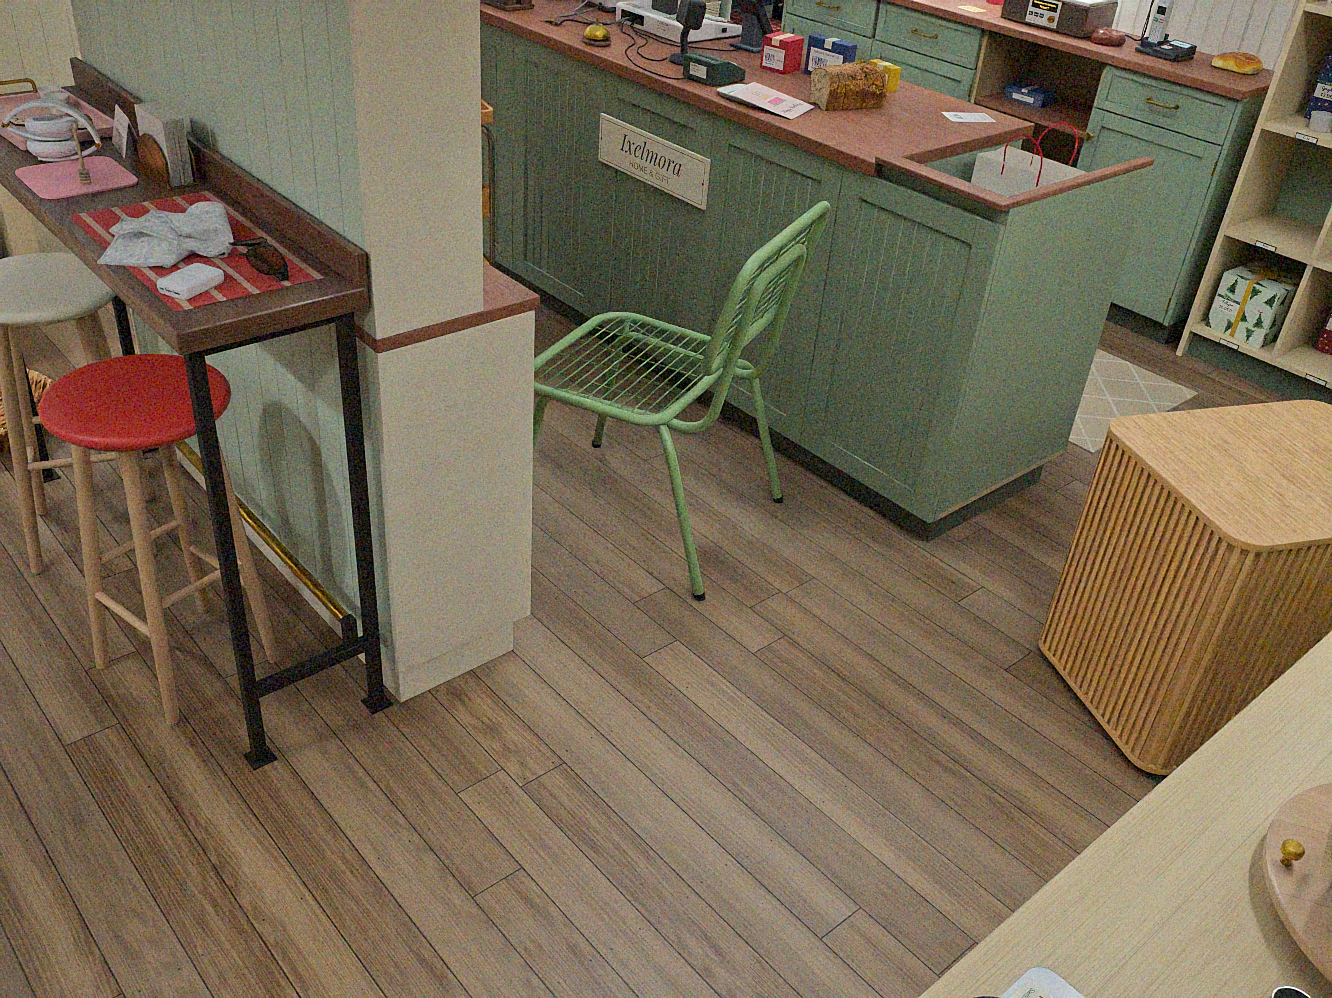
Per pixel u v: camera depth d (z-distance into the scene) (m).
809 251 2.824
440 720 2.463
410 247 1.970
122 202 2.167
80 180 2.205
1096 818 2.375
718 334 2.476
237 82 2.107
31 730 2.358
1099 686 2.562
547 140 3.746
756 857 2.232
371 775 2.327
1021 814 2.369
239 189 2.185
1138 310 4.226
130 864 2.116
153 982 1.933
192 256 1.995
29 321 2.409
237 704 2.458
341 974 1.969
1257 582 2.190
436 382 2.141
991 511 3.269
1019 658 2.764
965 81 4.457
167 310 1.827
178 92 2.332
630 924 2.091
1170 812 1.329
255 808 2.240
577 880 2.159
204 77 2.211
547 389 2.779
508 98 3.821
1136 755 2.467
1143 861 1.268
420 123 1.874
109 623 2.632
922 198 2.723
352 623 2.324
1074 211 2.770
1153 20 4.008
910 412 2.967
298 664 2.304
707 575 2.937
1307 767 1.403
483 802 2.292
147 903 2.053
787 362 3.245
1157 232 4.087
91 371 2.235
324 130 1.914
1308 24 3.605
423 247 1.987
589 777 2.365
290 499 2.600
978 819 2.350
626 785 2.355
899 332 2.911
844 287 2.993
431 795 2.297
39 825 2.171
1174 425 2.475
